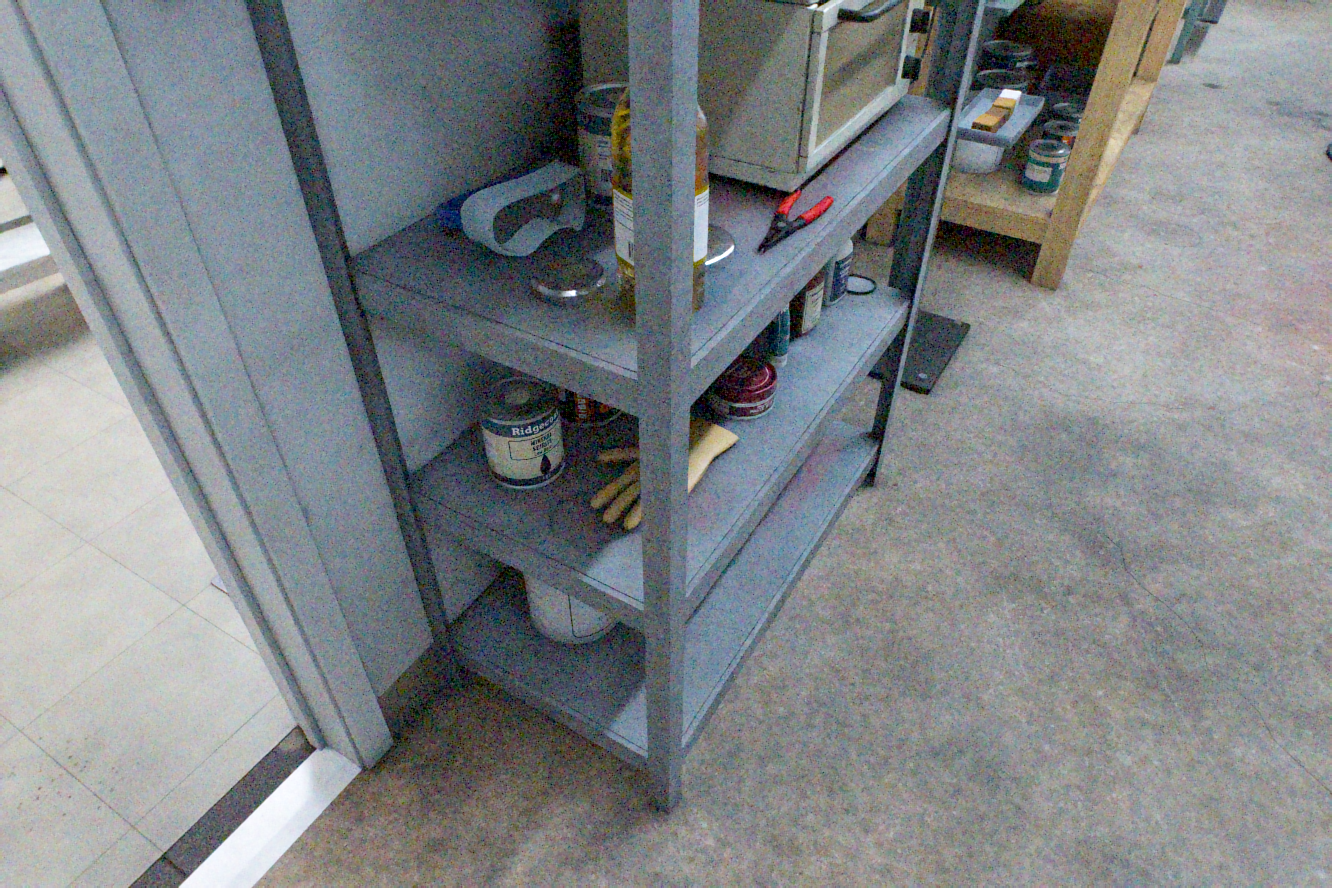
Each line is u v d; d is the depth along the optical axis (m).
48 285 2.485
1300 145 3.248
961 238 2.693
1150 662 1.507
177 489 1.055
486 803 1.317
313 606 1.115
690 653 1.380
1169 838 1.275
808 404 1.316
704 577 1.064
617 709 1.303
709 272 0.939
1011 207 2.406
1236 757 1.372
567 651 1.383
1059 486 1.844
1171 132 3.347
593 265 0.922
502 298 0.902
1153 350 2.229
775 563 1.523
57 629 1.565
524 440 1.118
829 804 1.315
